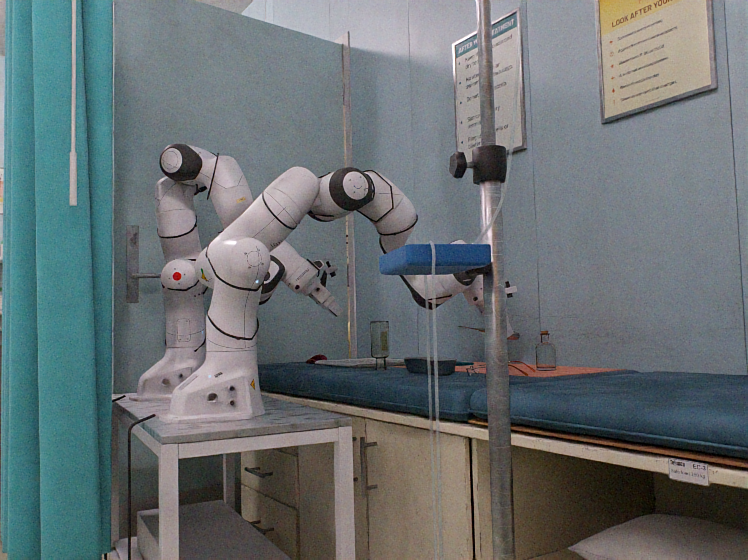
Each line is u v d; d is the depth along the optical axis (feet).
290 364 7.629
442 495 4.625
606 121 5.937
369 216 5.640
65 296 5.045
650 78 5.598
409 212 5.623
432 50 8.102
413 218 5.663
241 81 8.751
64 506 4.974
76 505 5.026
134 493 7.533
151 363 7.755
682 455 3.128
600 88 5.996
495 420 2.769
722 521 4.920
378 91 9.077
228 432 4.172
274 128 9.017
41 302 4.960
